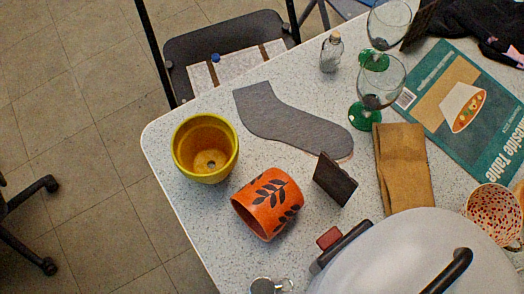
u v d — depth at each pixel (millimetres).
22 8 1826
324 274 459
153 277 1335
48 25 1773
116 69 1663
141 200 1443
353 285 425
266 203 592
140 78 1643
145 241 1384
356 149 715
